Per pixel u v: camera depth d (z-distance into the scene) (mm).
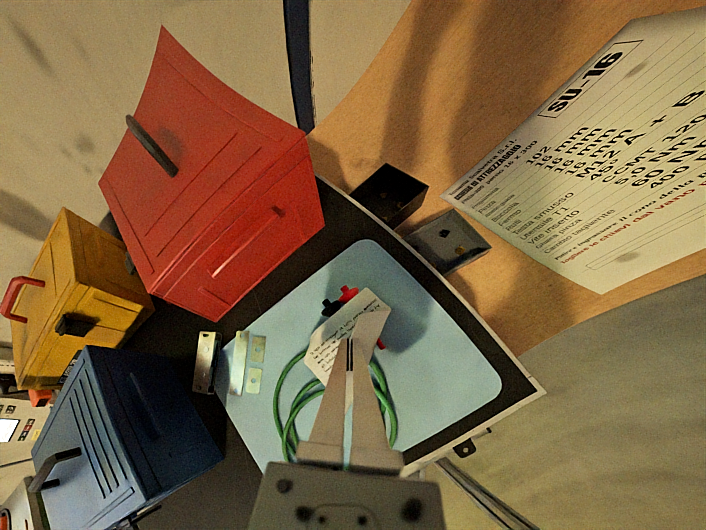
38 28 218
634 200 232
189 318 307
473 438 217
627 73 246
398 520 67
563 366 809
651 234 226
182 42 250
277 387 240
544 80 267
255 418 255
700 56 234
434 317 187
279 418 244
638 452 737
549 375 827
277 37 283
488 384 167
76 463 212
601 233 236
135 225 198
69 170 279
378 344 201
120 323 319
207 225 158
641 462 735
